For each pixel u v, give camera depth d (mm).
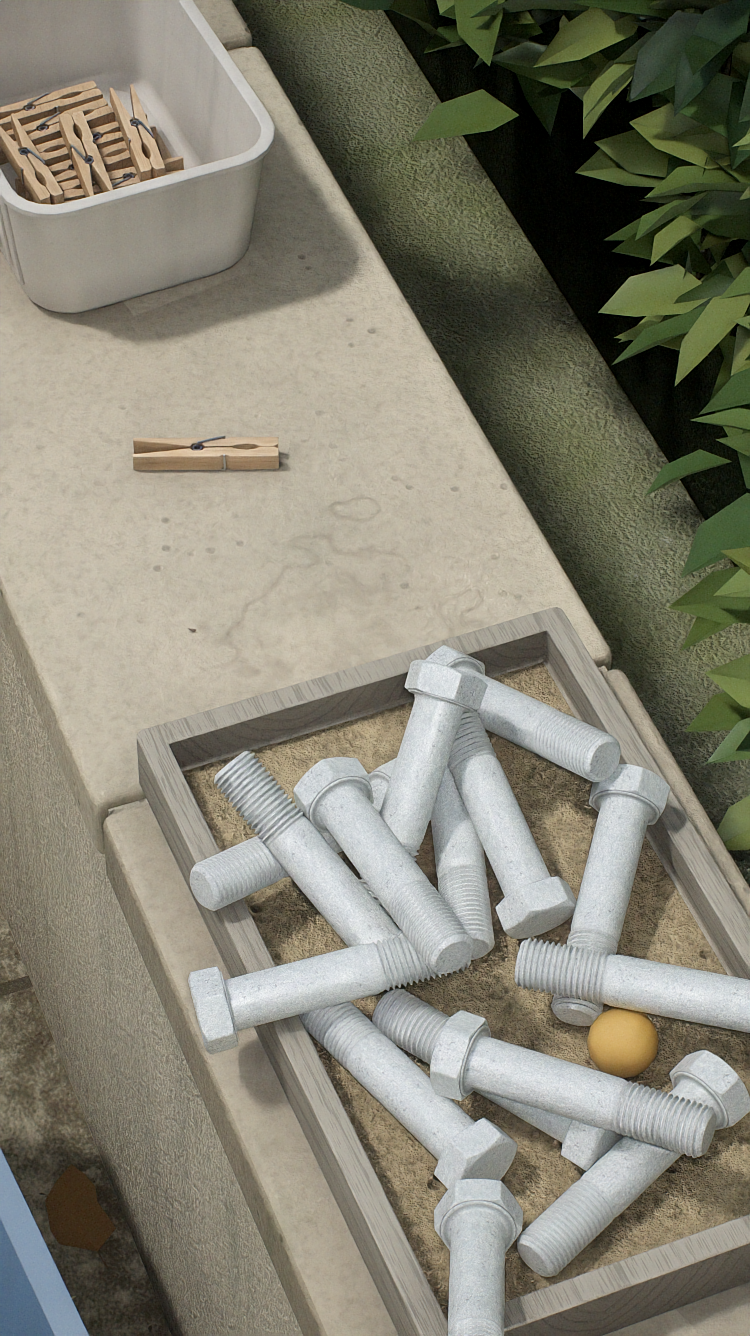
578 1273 1316
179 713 1527
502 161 2523
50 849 1860
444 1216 1303
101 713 1526
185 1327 1865
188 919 1448
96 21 1795
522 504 1621
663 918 1434
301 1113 1365
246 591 1578
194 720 1477
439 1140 1331
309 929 1427
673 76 1836
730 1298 1327
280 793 1395
